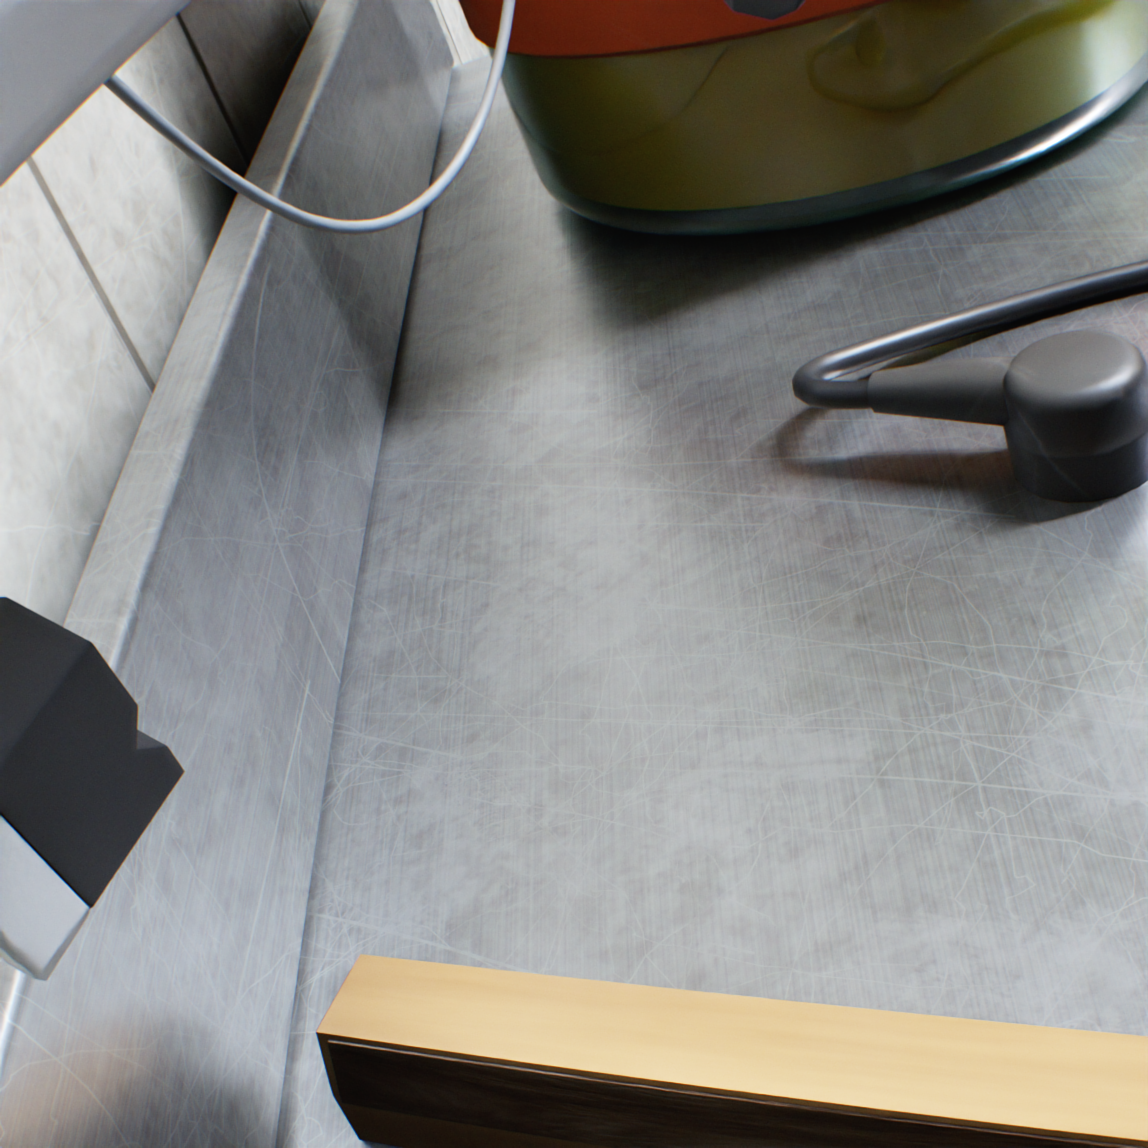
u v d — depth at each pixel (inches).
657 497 16.45
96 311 14.67
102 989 10.16
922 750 12.92
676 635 14.83
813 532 15.27
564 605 15.66
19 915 3.38
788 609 14.60
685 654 14.60
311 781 14.44
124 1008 10.37
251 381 15.16
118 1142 9.88
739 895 12.47
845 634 14.14
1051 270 17.35
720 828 13.01
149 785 3.62
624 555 15.93
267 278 16.21
